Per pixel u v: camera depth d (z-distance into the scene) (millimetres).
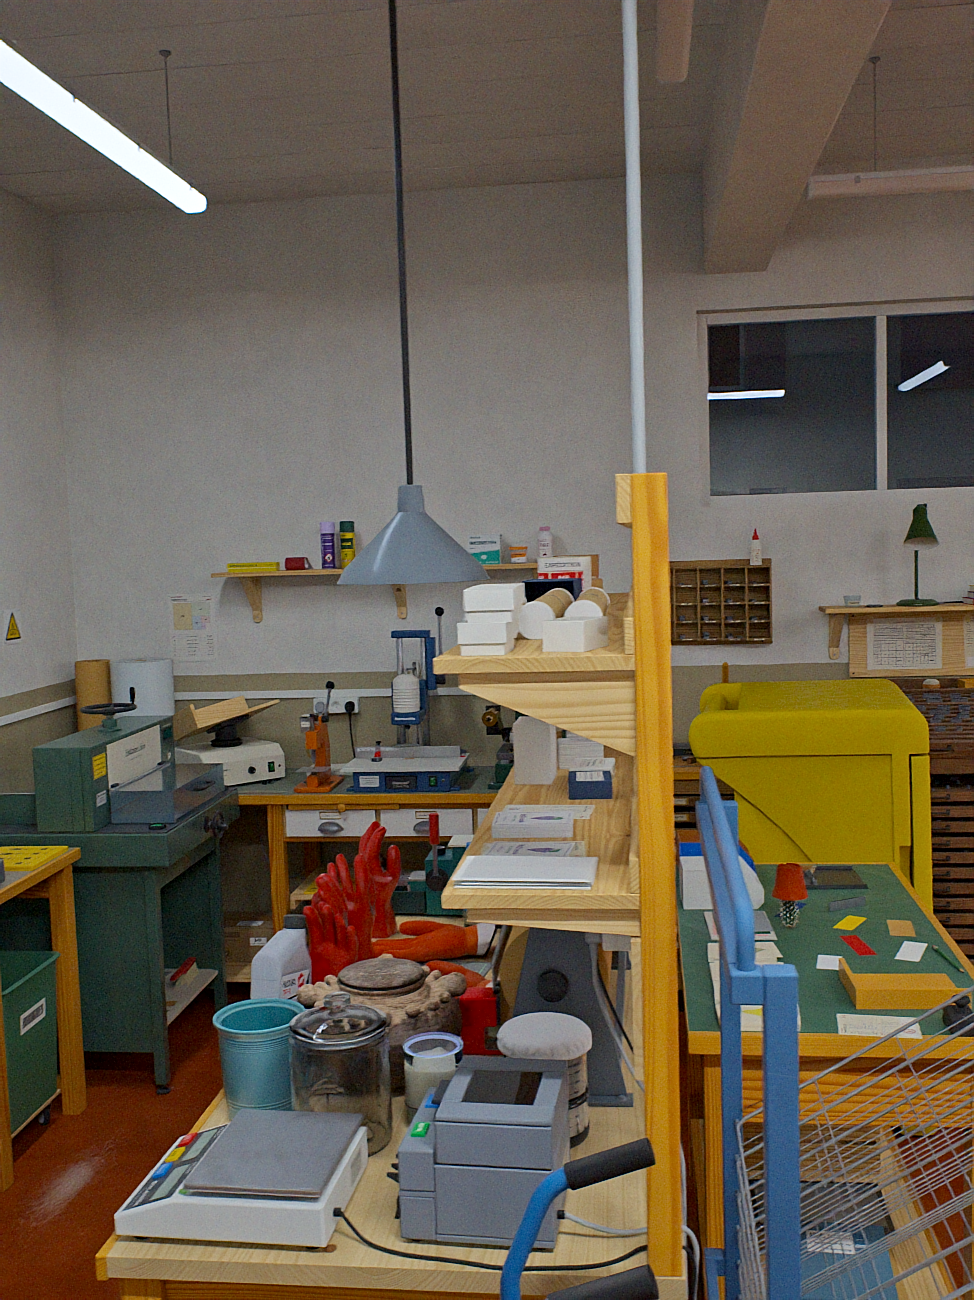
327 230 5404
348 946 2407
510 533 5425
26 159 4749
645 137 4722
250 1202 1725
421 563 2667
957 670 5236
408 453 2777
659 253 5246
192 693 5650
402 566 2661
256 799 4991
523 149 4820
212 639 5626
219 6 3459
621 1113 2104
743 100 3164
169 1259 1717
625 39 1860
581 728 1598
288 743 5629
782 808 3880
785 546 5290
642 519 1554
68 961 4174
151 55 3786
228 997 5277
